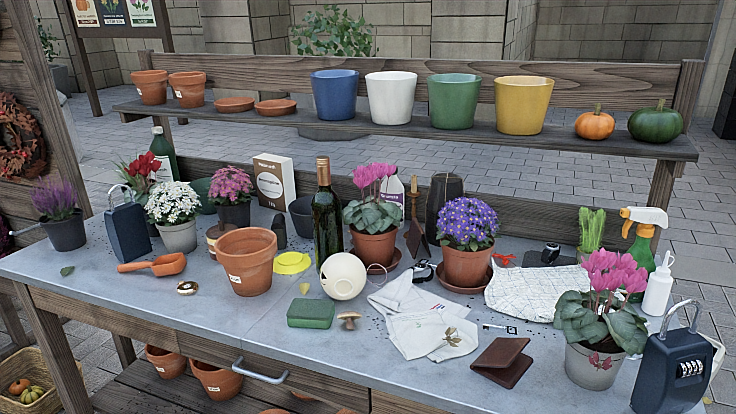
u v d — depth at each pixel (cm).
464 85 107.9
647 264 100.4
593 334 75.5
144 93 149.4
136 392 162.2
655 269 101.2
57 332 140.9
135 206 124.3
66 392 146.8
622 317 76.0
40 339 139.3
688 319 231.1
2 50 142.7
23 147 148.3
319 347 93.6
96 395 161.4
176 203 122.1
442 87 109.1
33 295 131.3
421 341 92.6
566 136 106.6
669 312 69.2
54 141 149.0
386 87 114.5
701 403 78.5
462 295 108.5
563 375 85.0
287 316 98.4
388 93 115.2
